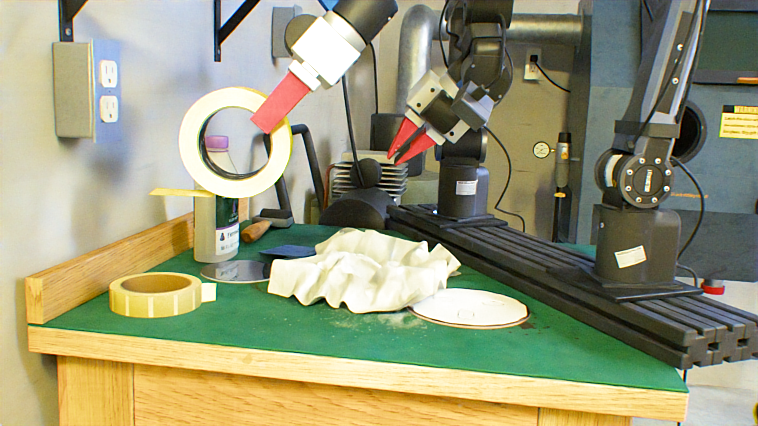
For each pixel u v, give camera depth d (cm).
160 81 103.6
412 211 124.0
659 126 77.3
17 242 74.7
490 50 86.3
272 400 75.2
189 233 109.1
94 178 88.3
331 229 128.9
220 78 125.6
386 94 285.3
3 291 73.1
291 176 173.8
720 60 253.8
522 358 70.9
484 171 121.0
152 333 73.4
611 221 81.7
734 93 199.9
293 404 74.9
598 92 205.6
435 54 279.6
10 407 75.5
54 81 78.6
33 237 77.3
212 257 101.4
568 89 273.9
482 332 78.0
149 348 73.0
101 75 78.7
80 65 77.7
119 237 95.2
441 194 119.0
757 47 251.2
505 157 282.1
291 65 72.1
